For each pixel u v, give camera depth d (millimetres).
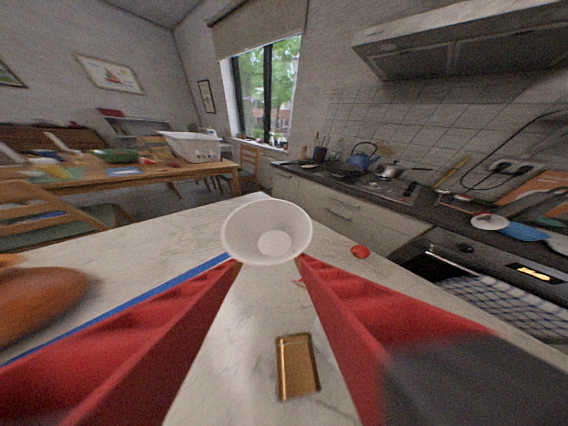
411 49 521
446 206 670
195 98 2549
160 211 1568
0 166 802
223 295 74
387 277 483
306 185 979
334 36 906
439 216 568
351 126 1088
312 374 233
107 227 776
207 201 1859
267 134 1984
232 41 1415
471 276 552
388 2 710
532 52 461
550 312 425
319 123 1252
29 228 580
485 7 360
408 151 936
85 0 1546
